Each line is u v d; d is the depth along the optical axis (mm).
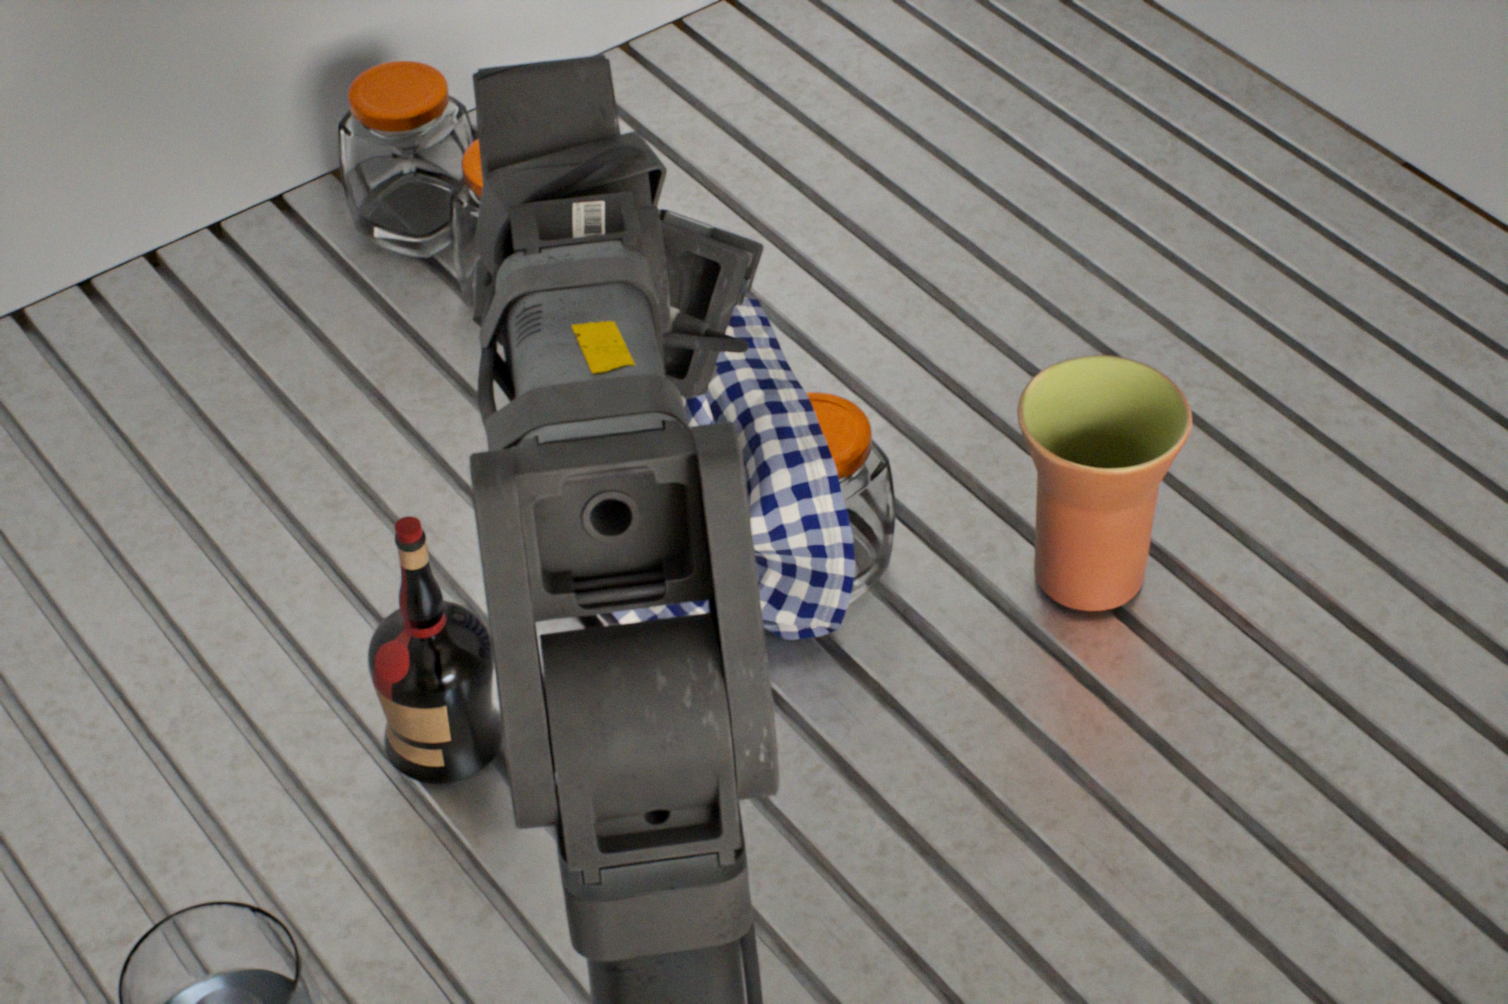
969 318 1511
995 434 1430
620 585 811
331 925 1199
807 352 1503
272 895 1216
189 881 1220
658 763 780
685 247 1138
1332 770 1248
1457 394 1455
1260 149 1613
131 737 1287
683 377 1156
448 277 1558
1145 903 1194
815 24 1730
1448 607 1327
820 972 1171
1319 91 1638
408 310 1524
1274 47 1655
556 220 973
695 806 801
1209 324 1492
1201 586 1346
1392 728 1266
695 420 1271
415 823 1242
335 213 1595
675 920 812
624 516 817
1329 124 1630
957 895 1201
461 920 1199
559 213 976
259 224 1589
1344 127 2744
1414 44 1545
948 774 1254
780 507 1268
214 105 1539
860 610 1335
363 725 1296
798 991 1164
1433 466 1400
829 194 1593
